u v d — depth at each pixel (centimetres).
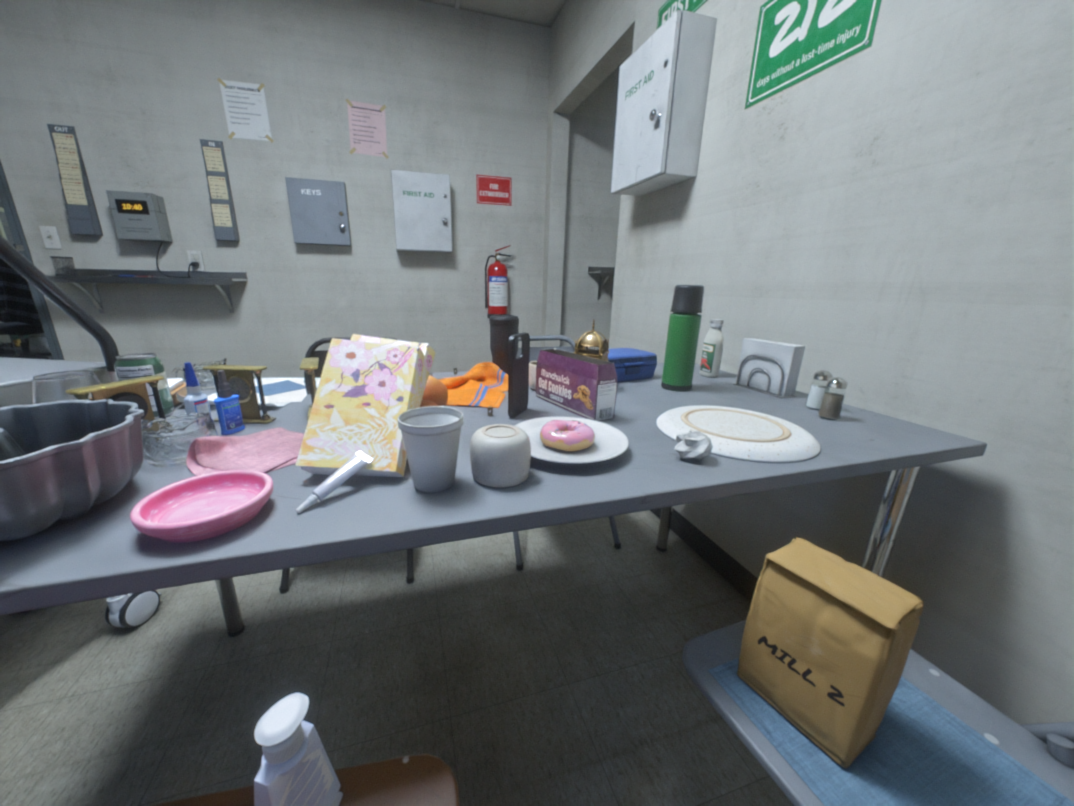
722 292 134.0
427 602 128.5
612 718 95.0
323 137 239.4
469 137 261.4
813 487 107.9
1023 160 68.2
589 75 216.1
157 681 101.8
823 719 47.5
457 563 146.6
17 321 405.2
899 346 87.0
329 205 242.9
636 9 169.1
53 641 112.4
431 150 257.3
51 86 201.9
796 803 44.2
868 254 91.6
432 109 251.1
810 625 47.3
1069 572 66.3
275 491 50.5
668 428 72.1
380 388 57.2
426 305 283.4
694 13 126.1
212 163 227.2
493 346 107.6
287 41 222.6
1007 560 73.2
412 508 47.2
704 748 89.2
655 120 138.5
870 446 68.5
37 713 93.9
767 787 82.4
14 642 111.9
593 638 116.5
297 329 264.4
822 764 47.1
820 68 98.9
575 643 114.7
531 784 82.2
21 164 206.7
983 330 74.2
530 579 139.3
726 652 61.5
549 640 115.5
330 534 42.1
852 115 92.9
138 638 113.8
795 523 113.8
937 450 67.3
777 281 114.2
